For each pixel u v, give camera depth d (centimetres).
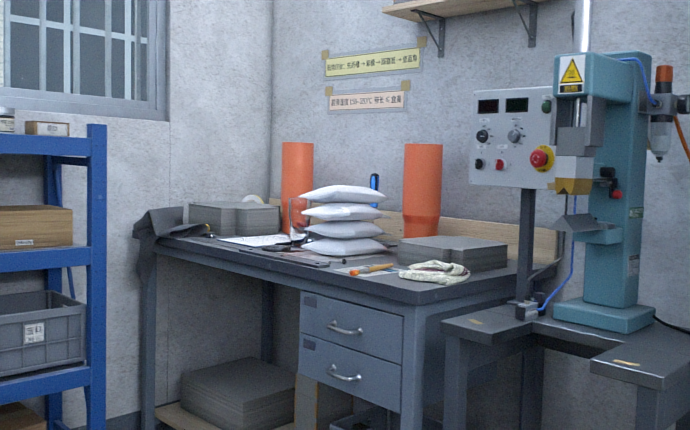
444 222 231.3
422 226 215.8
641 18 184.7
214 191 285.0
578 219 142.2
